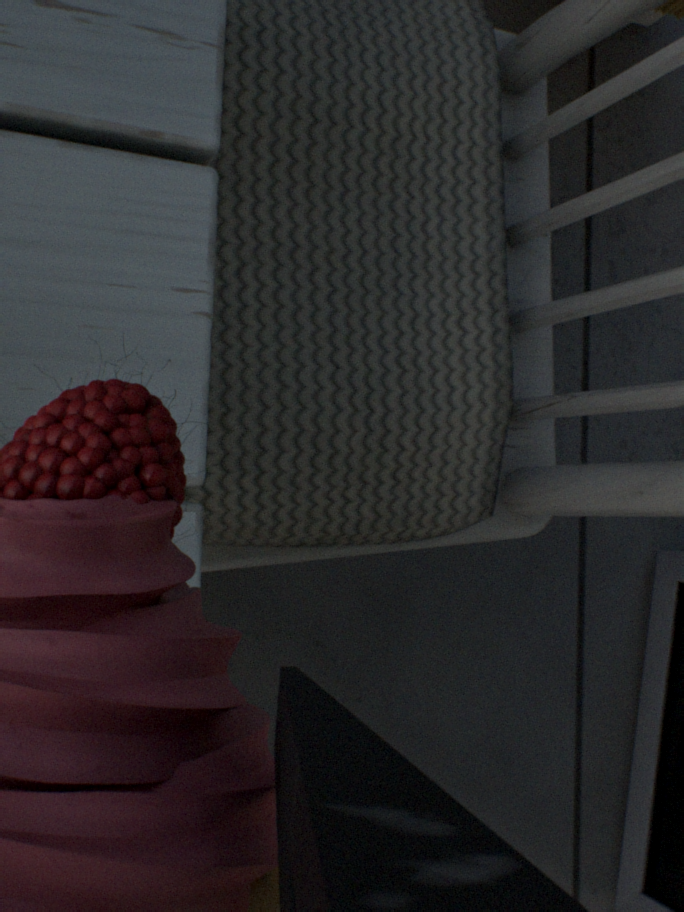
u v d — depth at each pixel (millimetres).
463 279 557
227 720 95
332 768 62
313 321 520
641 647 1229
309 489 529
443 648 1115
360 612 1075
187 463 258
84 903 68
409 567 1102
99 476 88
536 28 599
